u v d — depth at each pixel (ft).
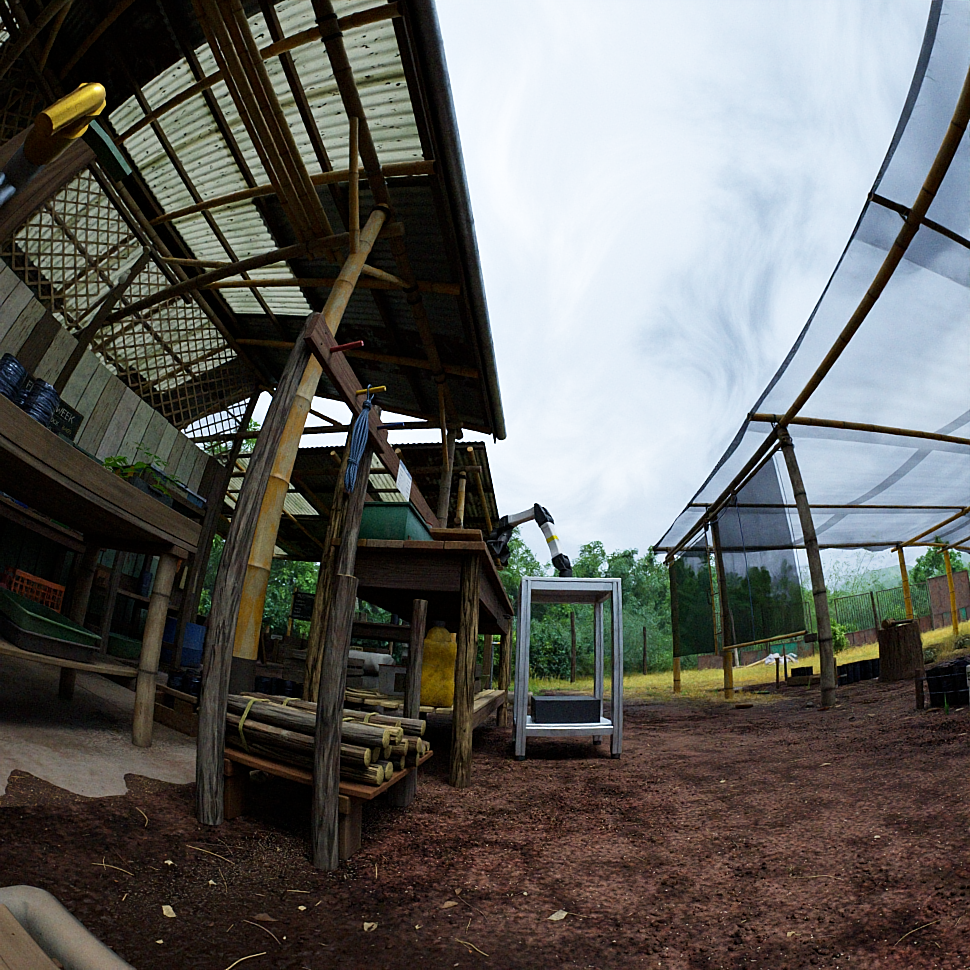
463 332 10.433
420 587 4.335
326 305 5.074
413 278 8.306
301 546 27.653
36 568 5.771
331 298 5.117
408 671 3.376
